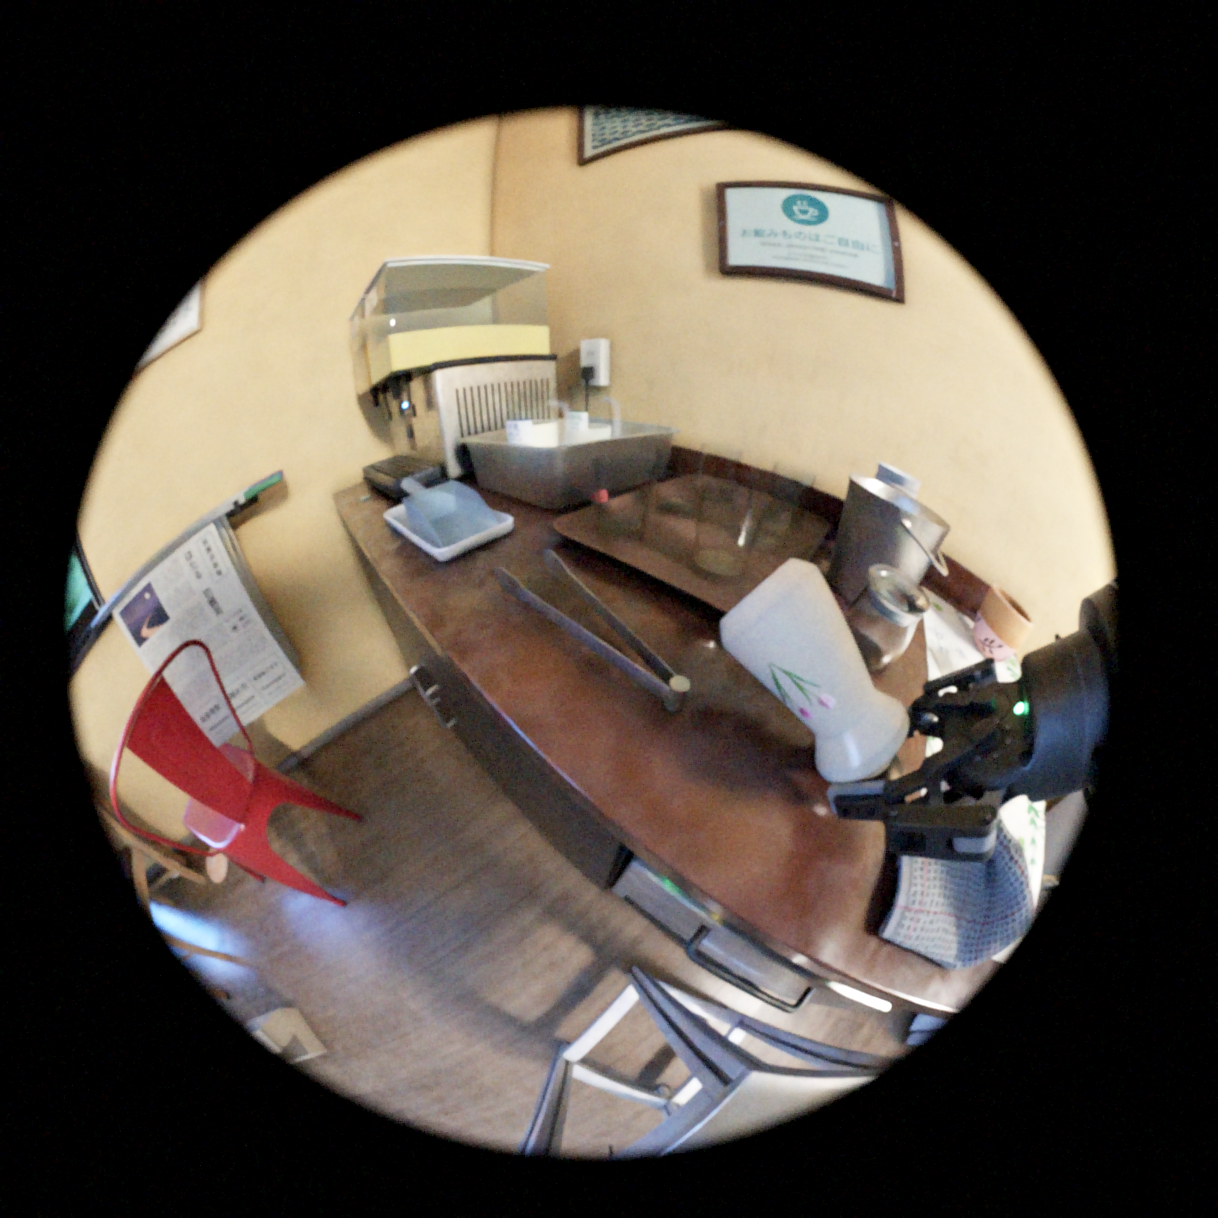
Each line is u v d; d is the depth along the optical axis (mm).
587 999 503
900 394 275
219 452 394
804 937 100
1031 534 177
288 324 341
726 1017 362
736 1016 358
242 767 507
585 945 629
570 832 423
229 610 483
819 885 121
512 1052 353
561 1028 430
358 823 831
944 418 236
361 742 1070
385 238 331
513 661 252
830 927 100
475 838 855
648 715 216
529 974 555
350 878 682
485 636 273
